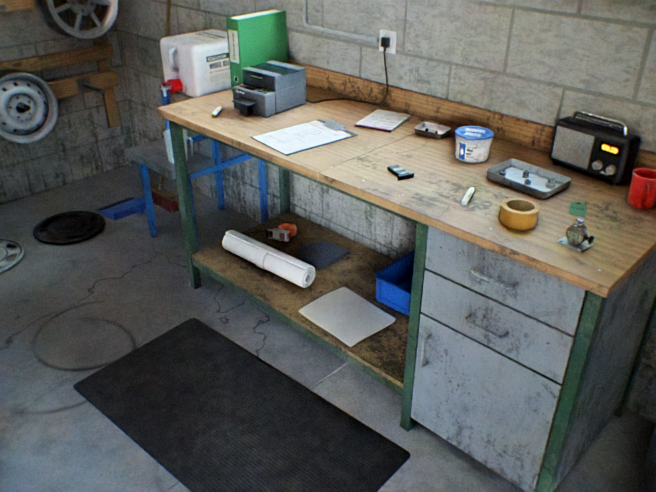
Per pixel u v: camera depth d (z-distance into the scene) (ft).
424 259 6.147
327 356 8.522
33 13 11.658
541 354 5.561
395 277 8.761
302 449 7.099
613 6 6.132
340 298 8.509
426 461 6.979
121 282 10.077
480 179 6.448
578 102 6.722
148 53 12.413
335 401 7.782
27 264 10.539
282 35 9.173
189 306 9.514
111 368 8.268
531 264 5.133
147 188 10.857
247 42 8.713
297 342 8.779
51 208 12.353
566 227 5.553
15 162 12.391
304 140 7.366
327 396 7.857
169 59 9.576
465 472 6.851
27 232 11.502
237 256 9.541
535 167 6.512
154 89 12.753
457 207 5.887
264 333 8.951
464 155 6.810
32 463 6.932
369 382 8.081
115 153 13.916
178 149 8.719
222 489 6.626
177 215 12.116
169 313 9.357
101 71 12.897
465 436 6.667
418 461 6.979
